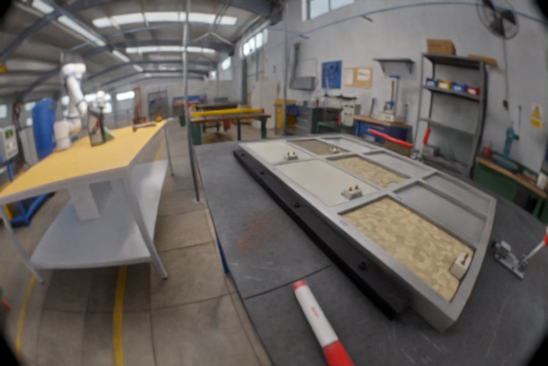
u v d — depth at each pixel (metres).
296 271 0.249
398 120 2.336
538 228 0.174
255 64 8.162
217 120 1.952
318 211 0.344
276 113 4.943
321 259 0.269
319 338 0.149
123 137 1.382
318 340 0.154
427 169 0.572
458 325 0.117
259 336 0.161
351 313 0.182
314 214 0.340
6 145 0.578
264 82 5.257
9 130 0.605
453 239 0.241
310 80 4.217
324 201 0.368
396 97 2.370
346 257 0.242
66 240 0.832
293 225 0.346
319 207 0.347
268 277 0.239
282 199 0.389
